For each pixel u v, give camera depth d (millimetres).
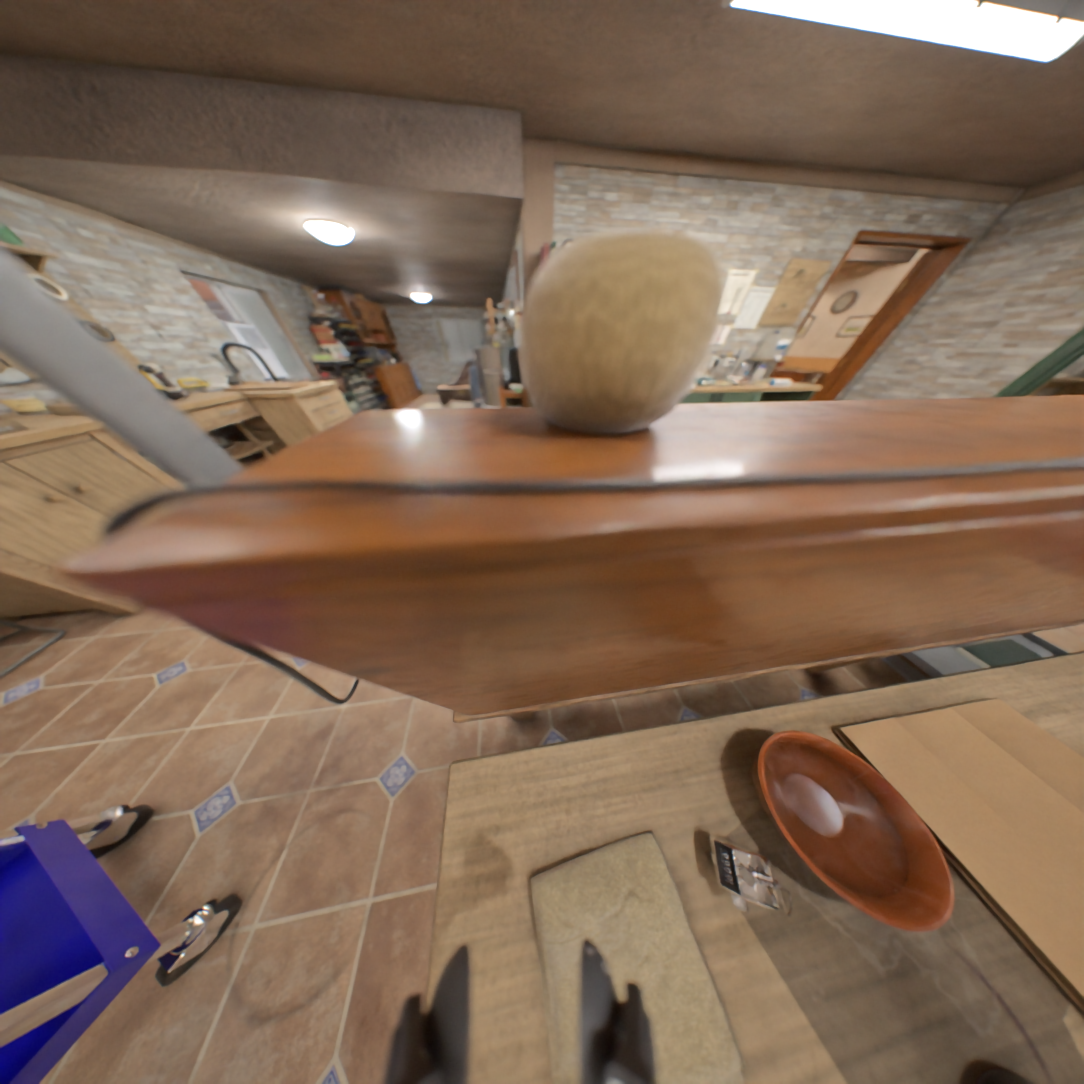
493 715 325
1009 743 305
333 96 1136
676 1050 171
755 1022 181
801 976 195
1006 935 209
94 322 1510
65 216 1479
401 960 514
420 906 563
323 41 944
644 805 267
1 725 825
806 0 768
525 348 106
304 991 488
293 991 488
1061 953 196
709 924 212
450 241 2038
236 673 959
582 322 84
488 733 815
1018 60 991
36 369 72
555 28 901
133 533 57
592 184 1522
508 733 815
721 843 228
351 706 874
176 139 1163
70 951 430
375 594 69
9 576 897
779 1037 177
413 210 1577
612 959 195
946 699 349
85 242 1541
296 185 1338
